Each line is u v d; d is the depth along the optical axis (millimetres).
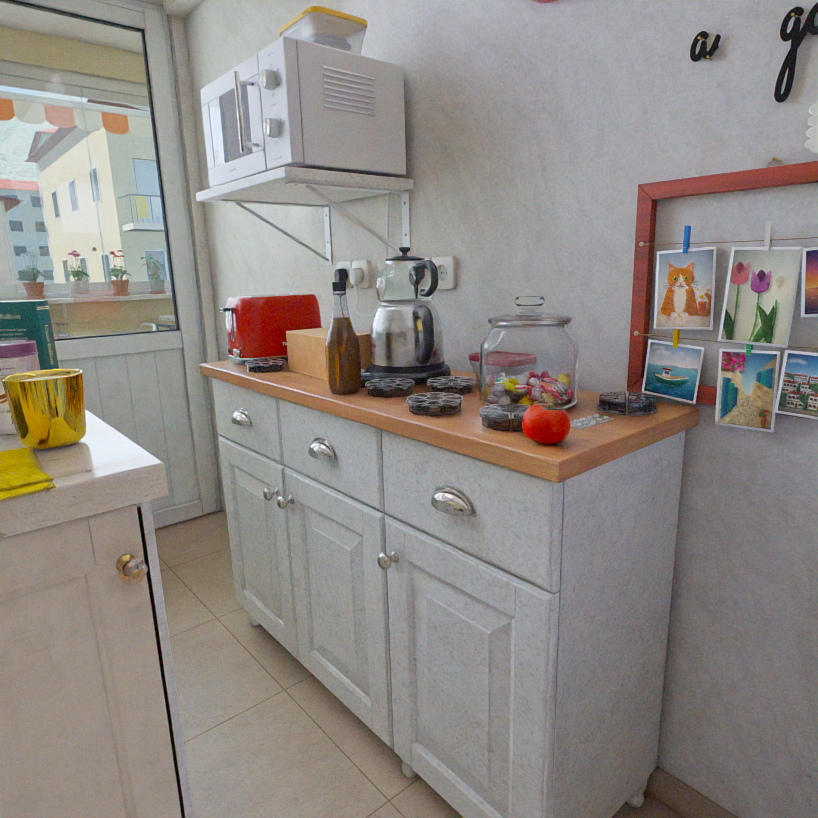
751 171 893
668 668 1176
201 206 2495
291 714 1505
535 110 1189
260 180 1320
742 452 997
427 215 1478
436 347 1297
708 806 1152
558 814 966
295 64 1237
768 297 904
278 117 1277
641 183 1050
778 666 1012
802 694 990
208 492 2739
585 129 1114
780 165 884
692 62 952
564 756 947
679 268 999
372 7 1501
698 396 1017
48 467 668
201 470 2699
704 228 982
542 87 1168
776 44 862
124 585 691
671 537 1083
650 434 920
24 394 703
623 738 1087
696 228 991
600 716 1009
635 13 1007
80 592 668
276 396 1352
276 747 1402
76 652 674
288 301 1629
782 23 844
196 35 2279
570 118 1134
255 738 1430
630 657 1050
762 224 916
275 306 1605
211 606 2003
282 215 2018
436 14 1344
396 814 1221
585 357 1199
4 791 644
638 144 1042
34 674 644
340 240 1783
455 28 1309
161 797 768
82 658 680
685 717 1166
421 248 1516
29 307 880
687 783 1188
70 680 674
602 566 928
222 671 1675
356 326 1796
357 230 1709
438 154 1414
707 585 1084
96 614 680
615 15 1034
